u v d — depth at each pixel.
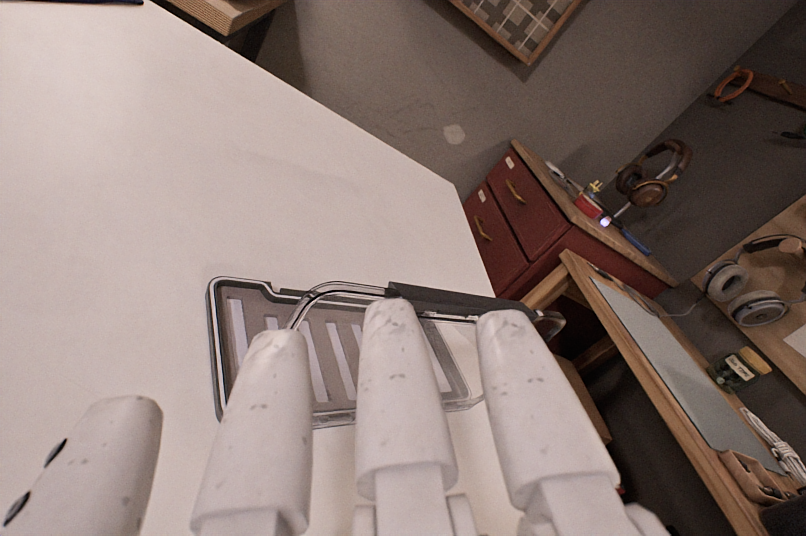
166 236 0.259
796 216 0.933
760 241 0.975
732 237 1.063
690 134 1.301
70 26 0.372
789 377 0.827
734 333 0.970
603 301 0.840
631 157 1.455
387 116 1.313
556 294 1.014
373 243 0.403
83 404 0.169
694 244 1.142
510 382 0.059
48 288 0.195
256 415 0.055
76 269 0.209
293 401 0.058
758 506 0.554
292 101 0.555
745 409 0.854
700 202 1.178
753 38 1.234
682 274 1.136
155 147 0.317
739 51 1.254
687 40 1.226
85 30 0.382
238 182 0.346
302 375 0.063
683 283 1.123
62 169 0.250
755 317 0.869
